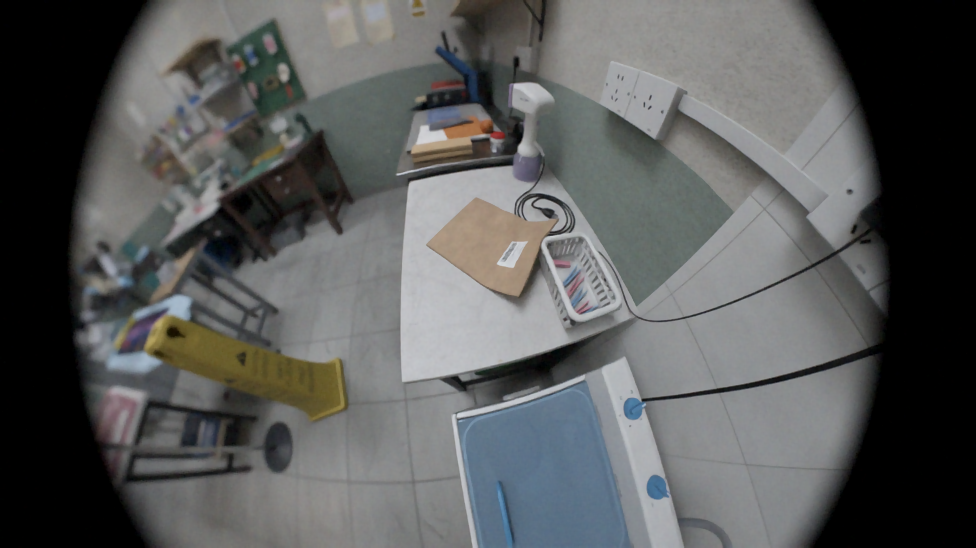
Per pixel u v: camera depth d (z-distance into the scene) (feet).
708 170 0.570
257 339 3.136
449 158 2.232
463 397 3.158
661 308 0.988
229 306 4.047
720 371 0.582
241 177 3.383
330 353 3.507
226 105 2.480
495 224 1.642
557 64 1.454
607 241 1.477
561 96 1.577
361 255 4.920
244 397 2.731
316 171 4.315
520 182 2.020
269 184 3.453
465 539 1.918
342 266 4.746
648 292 1.103
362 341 3.679
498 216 1.700
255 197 4.561
